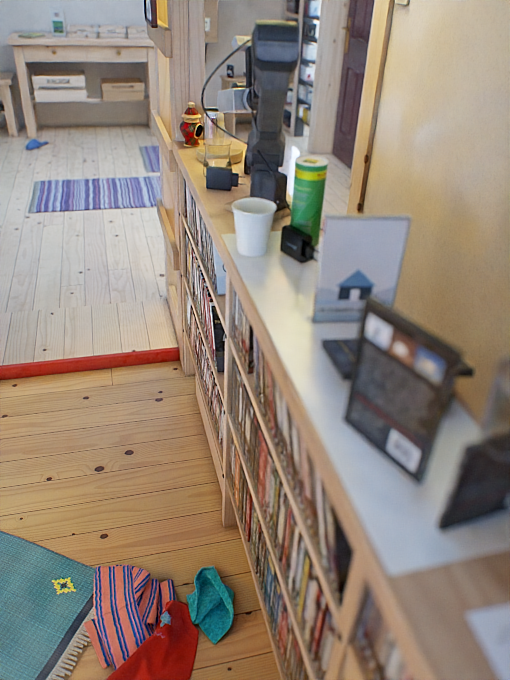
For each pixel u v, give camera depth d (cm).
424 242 183.9
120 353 239.2
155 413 218.1
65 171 427.2
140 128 539.0
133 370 239.6
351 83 443.2
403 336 62.5
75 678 137.6
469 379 167.7
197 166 165.0
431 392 61.4
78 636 145.5
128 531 173.4
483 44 145.8
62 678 137.4
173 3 164.5
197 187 150.3
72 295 276.6
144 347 243.4
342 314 96.4
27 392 224.8
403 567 58.6
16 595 153.9
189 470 195.0
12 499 181.2
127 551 167.6
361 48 419.7
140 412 218.2
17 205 368.0
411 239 191.6
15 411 215.3
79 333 249.9
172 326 257.9
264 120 117.4
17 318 257.5
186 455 200.7
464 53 153.7
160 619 147.8
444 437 75.1
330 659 83.2
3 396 222.1
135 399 224.3
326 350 87.8
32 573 159.5
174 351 243.5
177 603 152.1
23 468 192.2
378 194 211.3
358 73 431.3
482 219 154.0
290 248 115.9
